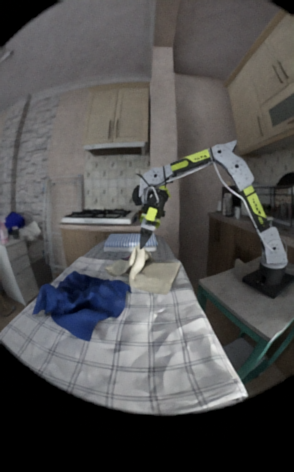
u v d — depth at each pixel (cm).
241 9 47.1
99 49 98.8
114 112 125.5
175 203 105.3
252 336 19.0
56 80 124.9
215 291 36.6
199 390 6.3
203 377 8.5
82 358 10.2
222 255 129.3
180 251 164.9
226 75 160.1
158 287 34.3
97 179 154.9
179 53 128.6
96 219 101.3
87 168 153.5
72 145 151.6
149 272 40.3
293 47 36.7
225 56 124.2
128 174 158.3
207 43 107.9
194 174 165.9
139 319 22.4
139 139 128.2
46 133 146.7
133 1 45.3
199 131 166.5
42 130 145.8
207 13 64.0
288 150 101.6
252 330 19.8
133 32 84.4
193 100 165.8
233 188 140.4
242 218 115.9
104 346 14.1
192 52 125.6
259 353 14.7
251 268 46.5
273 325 17.7
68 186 151.7
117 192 157.2
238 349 41.2
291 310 19.5
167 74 104.2
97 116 123.9
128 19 66.5
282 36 38.4
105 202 155.9
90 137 123.7
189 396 5.4
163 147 104.3
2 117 123.3
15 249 84.0
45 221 148.0
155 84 103.3
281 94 68.7
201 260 167.6
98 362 10.4
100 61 117.6
